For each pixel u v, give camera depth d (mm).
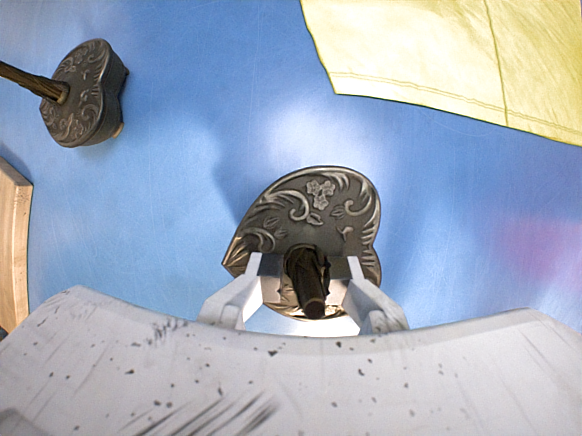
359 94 121
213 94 124
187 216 135
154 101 124
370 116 126
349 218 101
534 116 118
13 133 123
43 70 115
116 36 114
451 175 130
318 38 116
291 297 106
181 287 142
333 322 145
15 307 134
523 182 129
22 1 100
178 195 133
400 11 110
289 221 100
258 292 81
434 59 115
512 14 103
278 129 127
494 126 123
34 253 142
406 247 137
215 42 118
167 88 123
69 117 91
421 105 123
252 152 129
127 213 135
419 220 135
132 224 136
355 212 100
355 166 130
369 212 101
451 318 147
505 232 136
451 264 139
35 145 126
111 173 131
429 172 130
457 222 135
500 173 129
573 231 136
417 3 107
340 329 146
